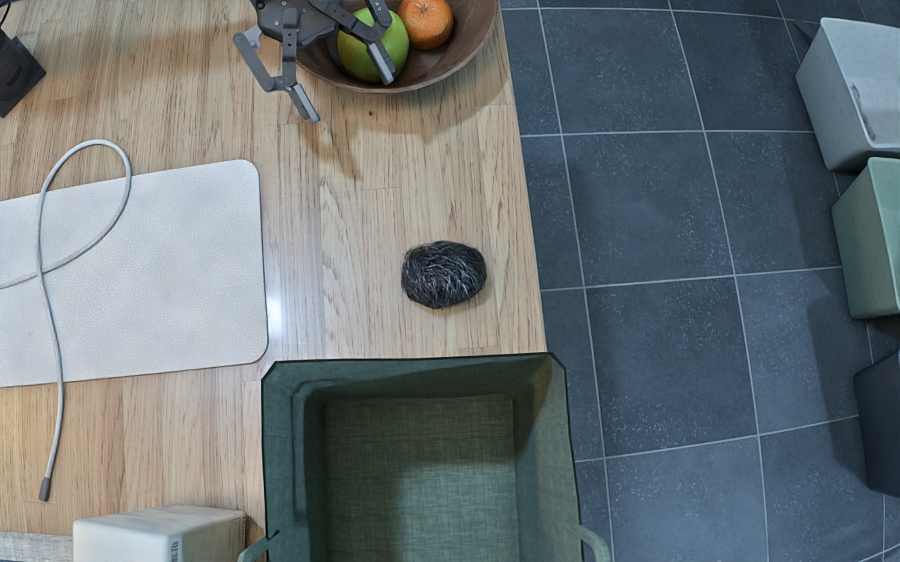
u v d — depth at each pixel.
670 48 1.747
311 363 0.398
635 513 1.441
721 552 1.419
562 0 1.775
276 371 0.400
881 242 1.376
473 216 0.674
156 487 0.599
